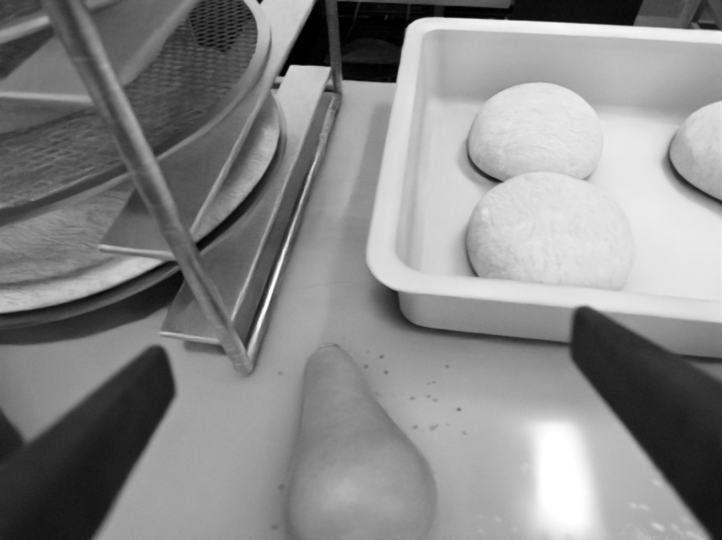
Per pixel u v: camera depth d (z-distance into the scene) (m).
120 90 0.137
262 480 0.247
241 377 0.284
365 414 0.214
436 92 0.445
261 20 0.329
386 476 0.185
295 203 0.363
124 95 0.139
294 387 0.279
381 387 0.277
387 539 0.180
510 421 0.262
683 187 0.373
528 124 0.352
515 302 0.225
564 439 0.255
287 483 0.204
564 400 0.269
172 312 0.272
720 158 0.343
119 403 0.086
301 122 0.385
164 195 0.168
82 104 0.143
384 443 0.196
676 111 0.423
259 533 0.231
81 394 0.279
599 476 0.243
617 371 0.087
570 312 0.250
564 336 0.275
